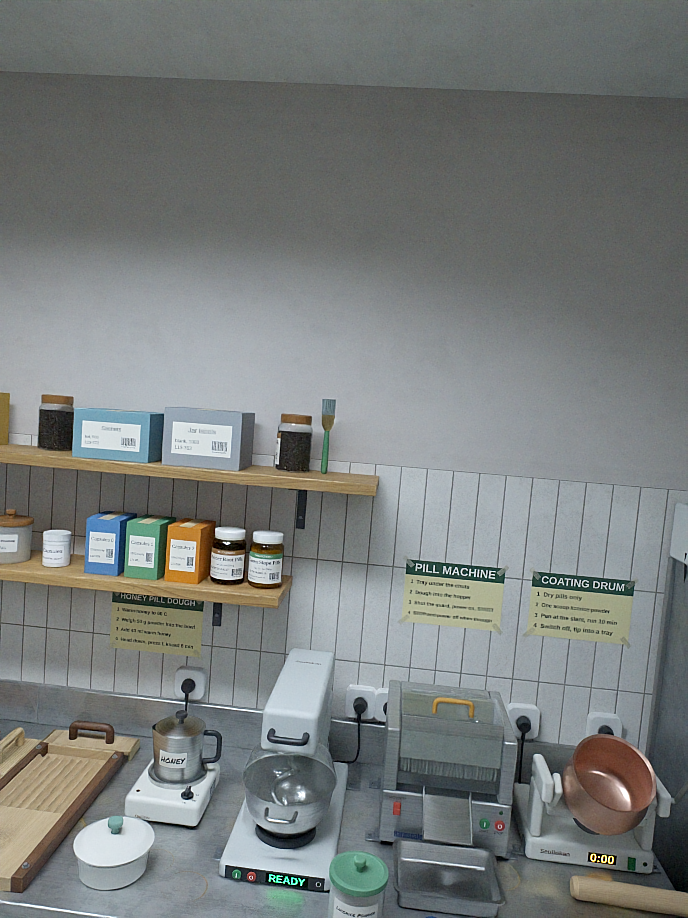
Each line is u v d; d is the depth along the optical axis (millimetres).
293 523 1821
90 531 1683
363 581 1816
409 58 1574
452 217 1728
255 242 1777
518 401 1746
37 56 1707
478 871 1430
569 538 1760
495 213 1718
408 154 1726
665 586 1724
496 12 1369
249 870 1342
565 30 1413
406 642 1817
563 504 1755
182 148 1776
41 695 1899
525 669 1794
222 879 1349
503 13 1370
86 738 1797
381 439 1784
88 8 1471
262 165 1761
